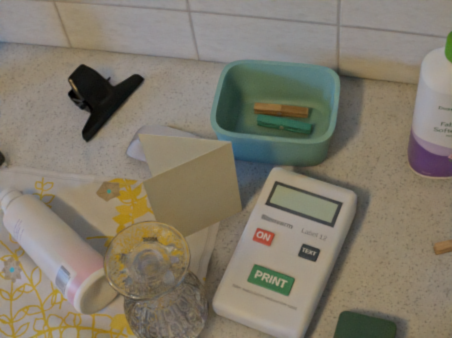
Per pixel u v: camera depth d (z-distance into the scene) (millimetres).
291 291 835
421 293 859
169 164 880
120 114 1047
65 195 979
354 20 953
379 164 962
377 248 897
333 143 987
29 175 1002
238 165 982
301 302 827
